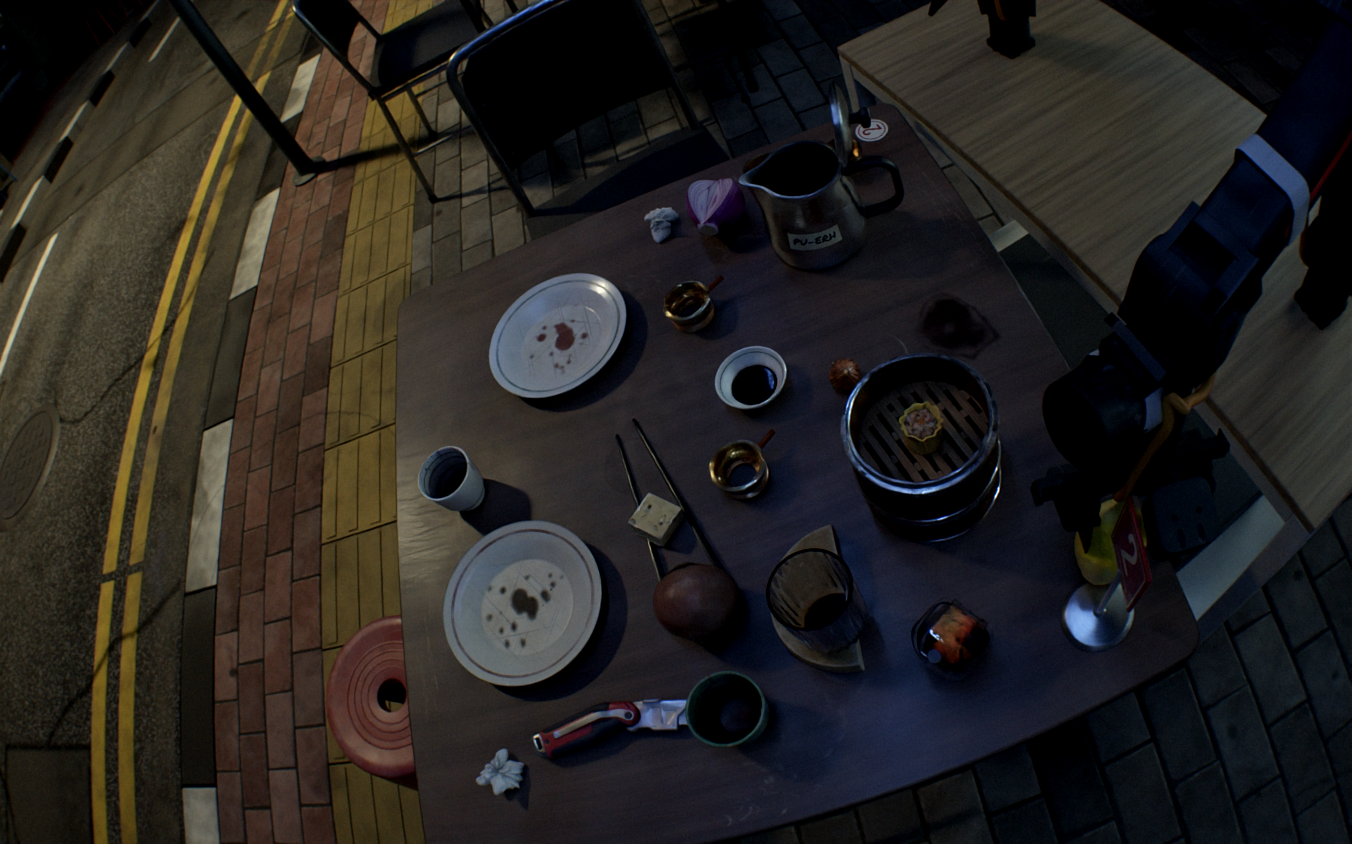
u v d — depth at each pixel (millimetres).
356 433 2073
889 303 847
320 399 2208
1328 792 782
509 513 847
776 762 601
